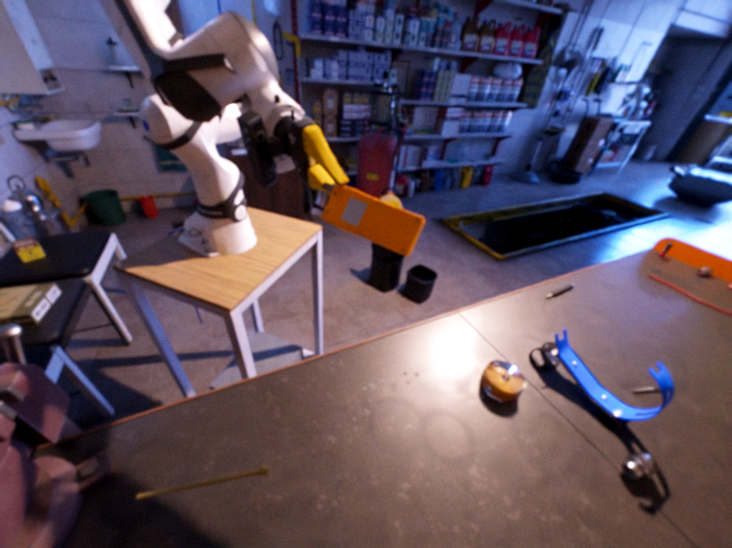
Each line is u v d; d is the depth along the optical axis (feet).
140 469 1.244
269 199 7.945
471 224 10.674
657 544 1.150
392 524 1.148
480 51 10.339
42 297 3.464
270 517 1.142
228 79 1.423
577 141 14.913
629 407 1.552
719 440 1.510
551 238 14.718
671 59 18.882
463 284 7.123
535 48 11.134
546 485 1.292
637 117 14.926
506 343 1.965
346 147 10.854
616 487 1.303
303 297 6.356
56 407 1.284
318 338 4.214
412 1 9.057
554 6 10.765
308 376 1.663
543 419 1.542
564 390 1.695
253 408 1.491
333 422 1.459
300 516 1.150
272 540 1.088
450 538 1.125
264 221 3.181
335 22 7.957
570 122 15.245
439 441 1.417
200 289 2.200
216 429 1.396
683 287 2.662
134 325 5.414
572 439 1.466
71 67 6.871
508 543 1.124
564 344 1.752
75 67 6.897
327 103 9.071
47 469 1.166
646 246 9.468
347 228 1.319
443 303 6.492
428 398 1.599
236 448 1.334
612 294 2.502
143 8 1.409
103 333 5.218
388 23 8.466
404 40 9.102
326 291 6.573
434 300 6.557
